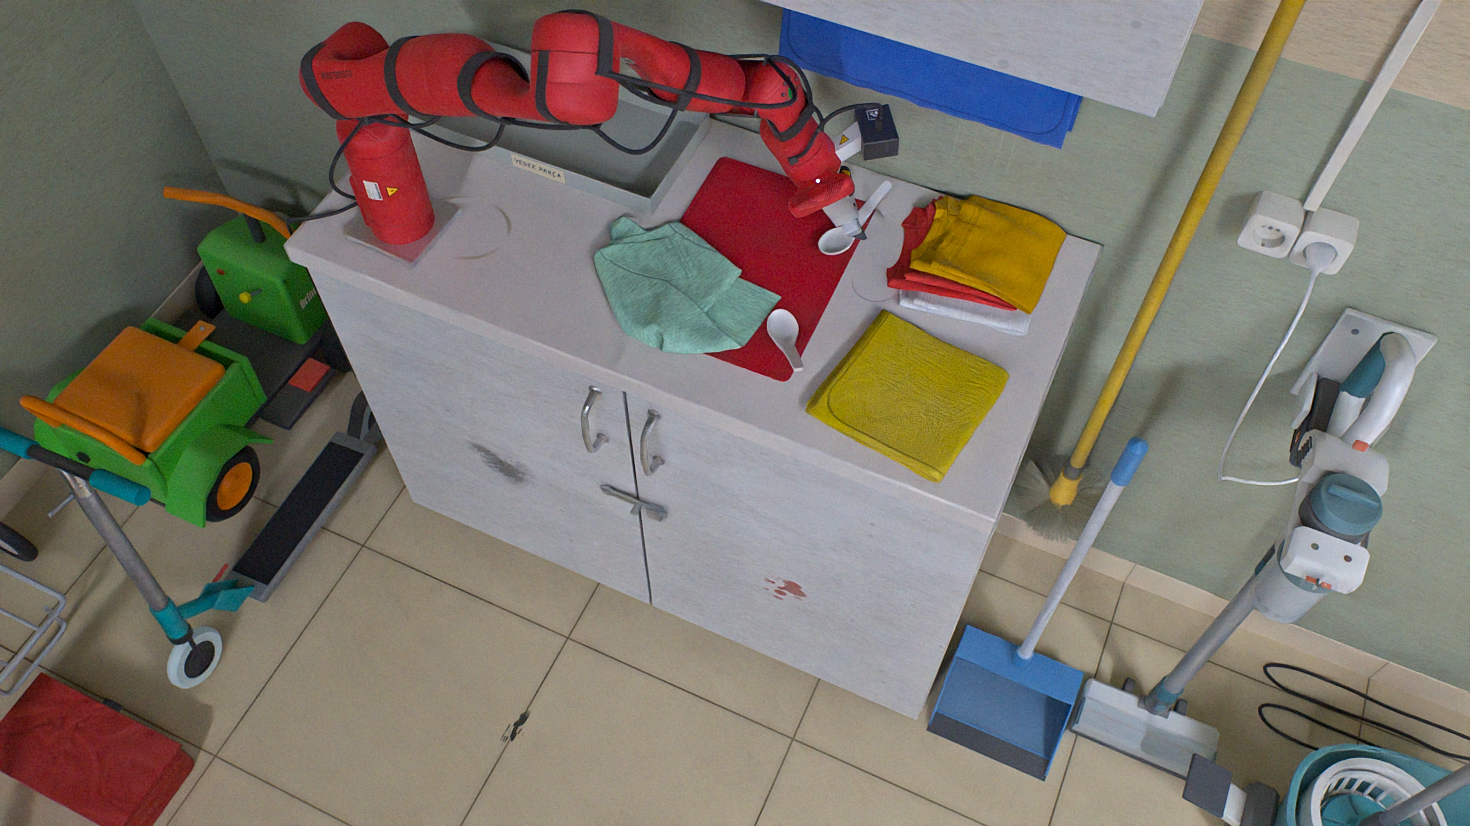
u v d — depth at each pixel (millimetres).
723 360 1633
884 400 1587
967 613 2399
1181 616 2395
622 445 1827
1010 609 2403
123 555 2029
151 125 2510
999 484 1529
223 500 2430
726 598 2119
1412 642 2184
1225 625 1903
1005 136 1678
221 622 2388
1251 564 2210
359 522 2511
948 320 1673
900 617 1877
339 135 1583
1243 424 1927
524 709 2290
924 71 1553
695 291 1683
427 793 2203
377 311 1831
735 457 1703
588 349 1646
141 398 2318
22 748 2158
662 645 2361
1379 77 1364
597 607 2406
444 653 2352
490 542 2485
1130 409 2017
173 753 2153
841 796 2200
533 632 2376
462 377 1882
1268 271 1664
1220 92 1480
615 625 2384
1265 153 1520
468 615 2396
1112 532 2323
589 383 1719
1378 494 1548
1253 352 1795
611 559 2210
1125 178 1645
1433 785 1751
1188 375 1893
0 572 2448
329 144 2447
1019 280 1678
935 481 1521
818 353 1642
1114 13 1134
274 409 2541
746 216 1776
